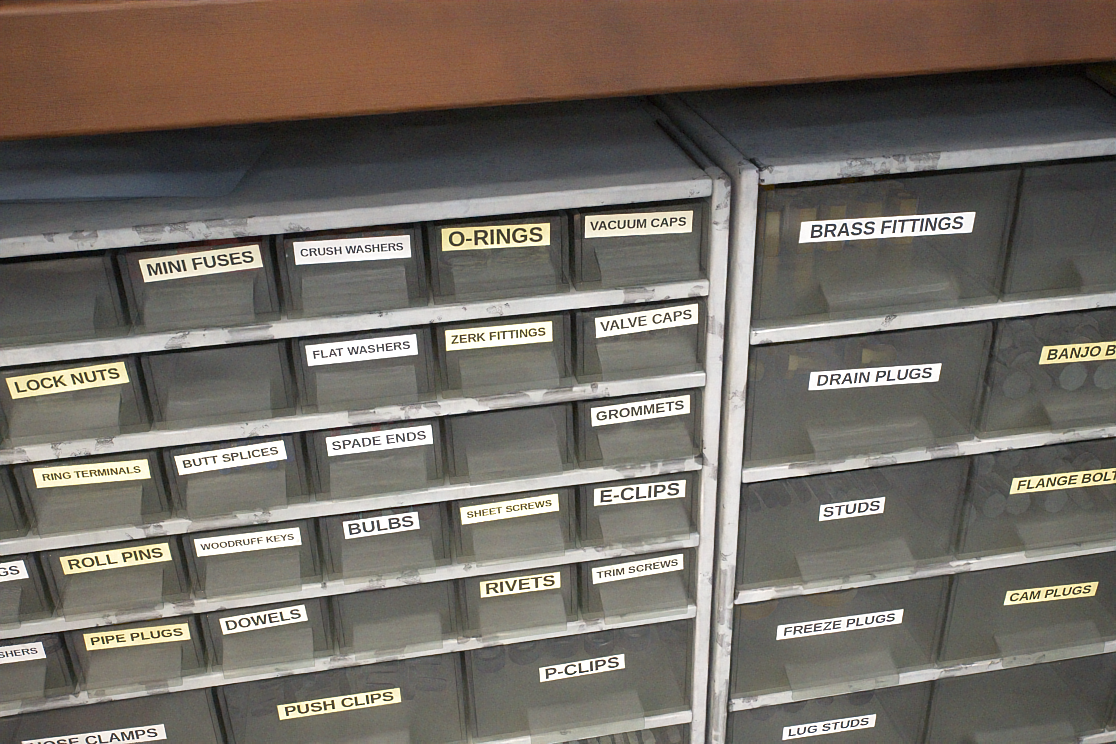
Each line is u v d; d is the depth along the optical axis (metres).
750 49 0.348
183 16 0.314
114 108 0.322
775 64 0.352
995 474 0.633
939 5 0.352
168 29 0.315
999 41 0.361
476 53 0.334
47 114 0.320
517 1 0.329
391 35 0.327
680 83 0.349
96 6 0.310
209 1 0.314
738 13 0.342
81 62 0.315
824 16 0.347
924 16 0.353
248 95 0.327
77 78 0.317
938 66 0.362
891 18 0.351
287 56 0.324
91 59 0.315
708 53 0.346
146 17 0.313
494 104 0.342
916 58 0.359
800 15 0.346
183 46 0.318
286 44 0.323
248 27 0.319
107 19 0.311
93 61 0.316
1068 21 0.362
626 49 0.341
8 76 0.313
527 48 0.336
